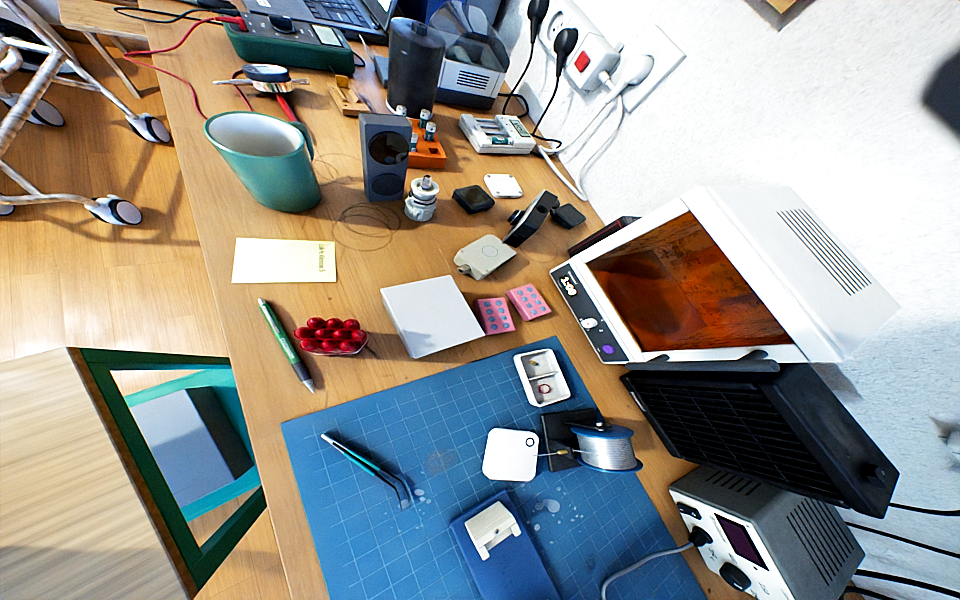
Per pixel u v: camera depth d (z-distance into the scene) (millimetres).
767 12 282
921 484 300
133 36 917
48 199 698
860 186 269
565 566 268
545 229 461
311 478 232
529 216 359
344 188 361
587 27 405
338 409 258
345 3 497
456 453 276
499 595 235
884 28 233
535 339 365
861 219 275
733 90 321
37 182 858
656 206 436
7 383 305
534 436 300
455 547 245
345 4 498
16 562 262
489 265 357
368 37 496
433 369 305
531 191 489
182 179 1008
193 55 366
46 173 875
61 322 749
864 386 311
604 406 359
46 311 748
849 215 281
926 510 270
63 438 302
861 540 359
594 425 293
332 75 439
